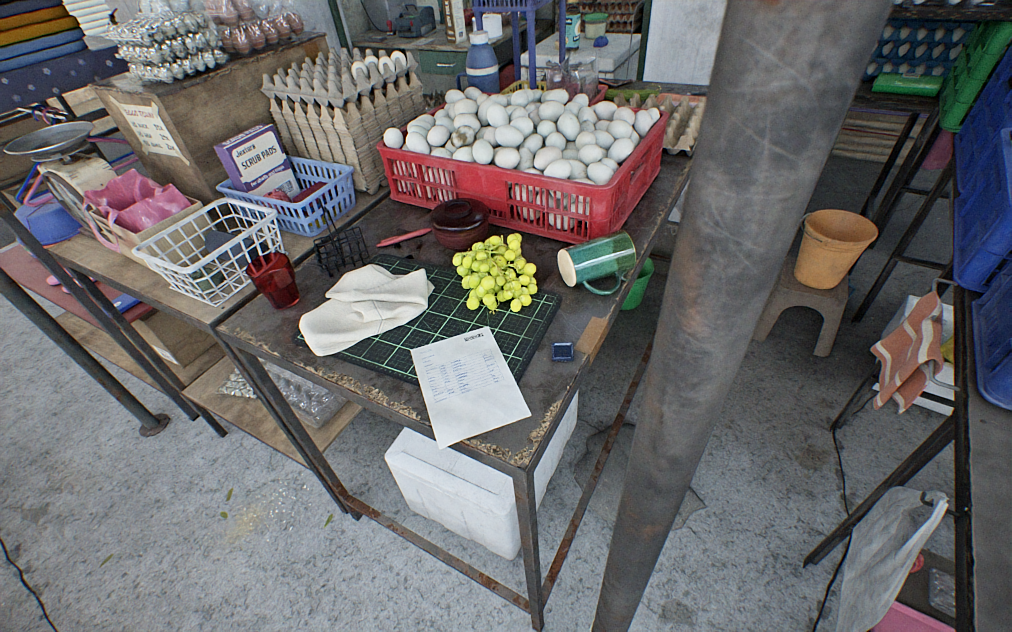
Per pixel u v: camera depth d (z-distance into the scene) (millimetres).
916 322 1014
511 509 1202
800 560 1334
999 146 1051
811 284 1756
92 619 1394
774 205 177
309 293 978
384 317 863
